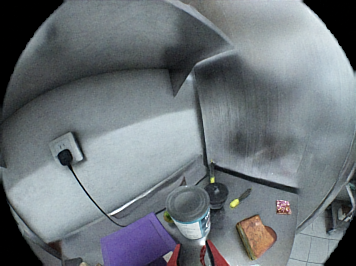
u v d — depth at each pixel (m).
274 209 0.221
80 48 0.072
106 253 0.110
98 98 0.221
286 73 0.159
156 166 0.407
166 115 0.403
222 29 0.214
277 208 0.214
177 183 0.464
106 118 0.252
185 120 0.479
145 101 0.332
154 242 0.157
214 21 0.208
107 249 0.120
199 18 0.096
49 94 0.103
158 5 0.056
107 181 0.273
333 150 0.091
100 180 0.256
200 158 0.558
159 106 0.374
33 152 0.083
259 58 0.198
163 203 0.386
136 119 0.322
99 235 0.211
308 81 0.114
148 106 0.343
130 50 0.158
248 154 0.378
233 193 0.358
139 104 0.319
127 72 0.261
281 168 0.276
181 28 0.123
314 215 0.137
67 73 0.105
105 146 0.262
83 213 0.200
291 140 0.223
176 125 0.447
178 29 0.125
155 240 0.162
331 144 0.097
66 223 0.139
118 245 0.139
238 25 0.169
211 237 0.219
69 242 0.108
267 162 0.319
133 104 0.304
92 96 0.206
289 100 0.189
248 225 0.186
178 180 0.466
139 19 0.076
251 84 0.265
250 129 0.336
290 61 0.130
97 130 0.238
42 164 0.108
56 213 0.119
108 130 0.263
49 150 0.129
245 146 0.378
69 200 0.169
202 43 0.189
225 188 0.307
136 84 0.294
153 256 0.124
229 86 0.328
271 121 0.263
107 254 0.107
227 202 0.328
